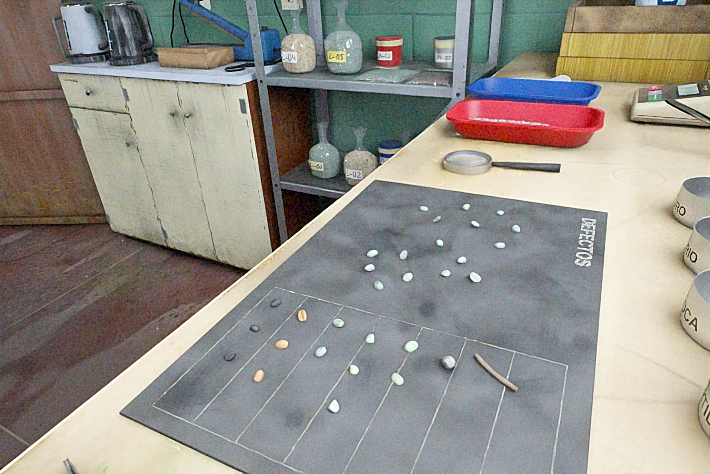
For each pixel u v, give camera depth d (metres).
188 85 1.671
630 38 0.992
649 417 0.295
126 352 1.699
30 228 2.602
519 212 0.533
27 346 1.755
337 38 1.414
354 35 1.419
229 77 1.542
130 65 1.847
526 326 0.369
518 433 0.287
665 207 0.531
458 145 0.743
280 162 1.822
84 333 1.803
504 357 0.342
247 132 1.641
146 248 2.343
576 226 0.499
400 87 1.315
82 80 1.936
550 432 0.286
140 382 0.343
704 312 0.337
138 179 2.066
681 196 0.496
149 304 1.941
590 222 0.505
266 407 0.314
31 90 2.243
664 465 0.268
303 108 1.885
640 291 0.404
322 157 1.639
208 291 1.999
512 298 0.400
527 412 0.300
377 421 0.300
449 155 0.681
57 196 2.550
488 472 0.266
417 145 0.753
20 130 2.373
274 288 0.431
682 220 0.495
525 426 0.291
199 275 2.108
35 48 2.169
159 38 2.150
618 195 0.563
